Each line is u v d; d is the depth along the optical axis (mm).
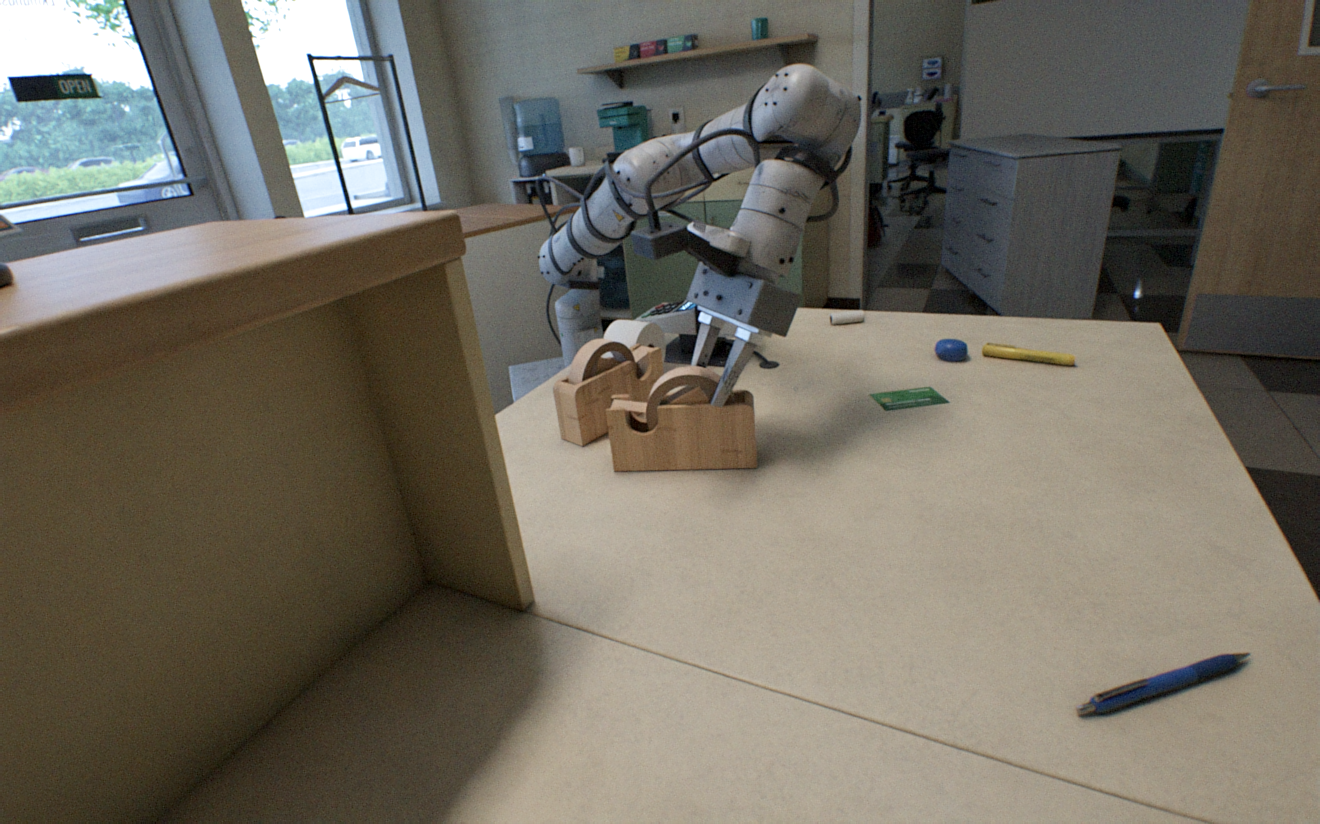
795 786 392
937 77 9207
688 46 3165
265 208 3105
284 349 464
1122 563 536
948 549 576
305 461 488
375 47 3779
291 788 425
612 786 404
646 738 434
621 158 908
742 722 437
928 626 497
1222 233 2414
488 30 3765
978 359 954
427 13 3782
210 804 419
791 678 466
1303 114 2175
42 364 249
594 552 628
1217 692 417
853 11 2894
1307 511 1652
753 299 649
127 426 380
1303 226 2290
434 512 562
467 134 4126
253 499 454
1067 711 418
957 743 406
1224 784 362
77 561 364
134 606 392
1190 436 702
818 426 816
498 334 2621
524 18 3633
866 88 2988
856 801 379
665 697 463
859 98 667
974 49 3710
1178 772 372
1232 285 2459
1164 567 526
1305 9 2063
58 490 353
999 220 3103
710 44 3232
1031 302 3101
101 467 370
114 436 375
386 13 3654
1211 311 2522
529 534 666
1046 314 3113
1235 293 2464
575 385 811
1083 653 458
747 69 3200
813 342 1091
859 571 563
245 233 453
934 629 494
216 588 436
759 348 1092
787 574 569
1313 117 2164
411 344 488
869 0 2852
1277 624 460
